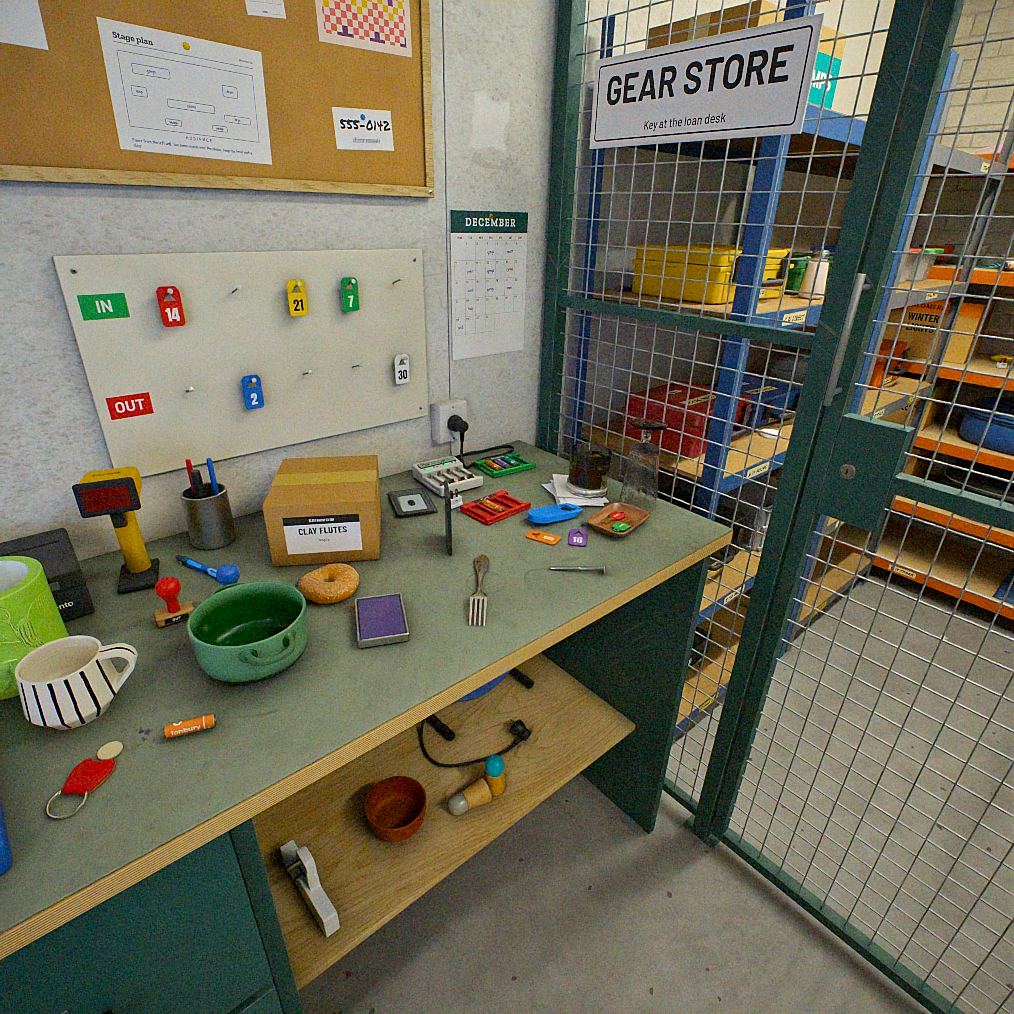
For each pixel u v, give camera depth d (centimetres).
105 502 79.7
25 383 83.7
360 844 114.1
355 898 105.0
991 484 227.4
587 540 106.0
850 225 88.4
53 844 53.0
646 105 108.0
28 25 70.8
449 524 97.0
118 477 81.2
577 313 136.9
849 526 283.2
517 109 119.5
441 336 126.8
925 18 76.4
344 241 106.2
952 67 136.6
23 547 84.2
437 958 124.6
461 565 97.4
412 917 131.9
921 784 166.6
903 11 76.9
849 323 88.8
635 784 149.8
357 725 66.5
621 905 135.3
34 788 58.1
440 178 113.9
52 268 81.2
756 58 92.0
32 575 68.7
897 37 78.1
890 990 120.9
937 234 247.0
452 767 130.7
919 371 227.2
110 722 65.9
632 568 97.9
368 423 121.2
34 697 61.5
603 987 120.6
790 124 90.9
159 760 61.5
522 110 120.3
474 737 138.4
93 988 55.3
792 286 147.9
